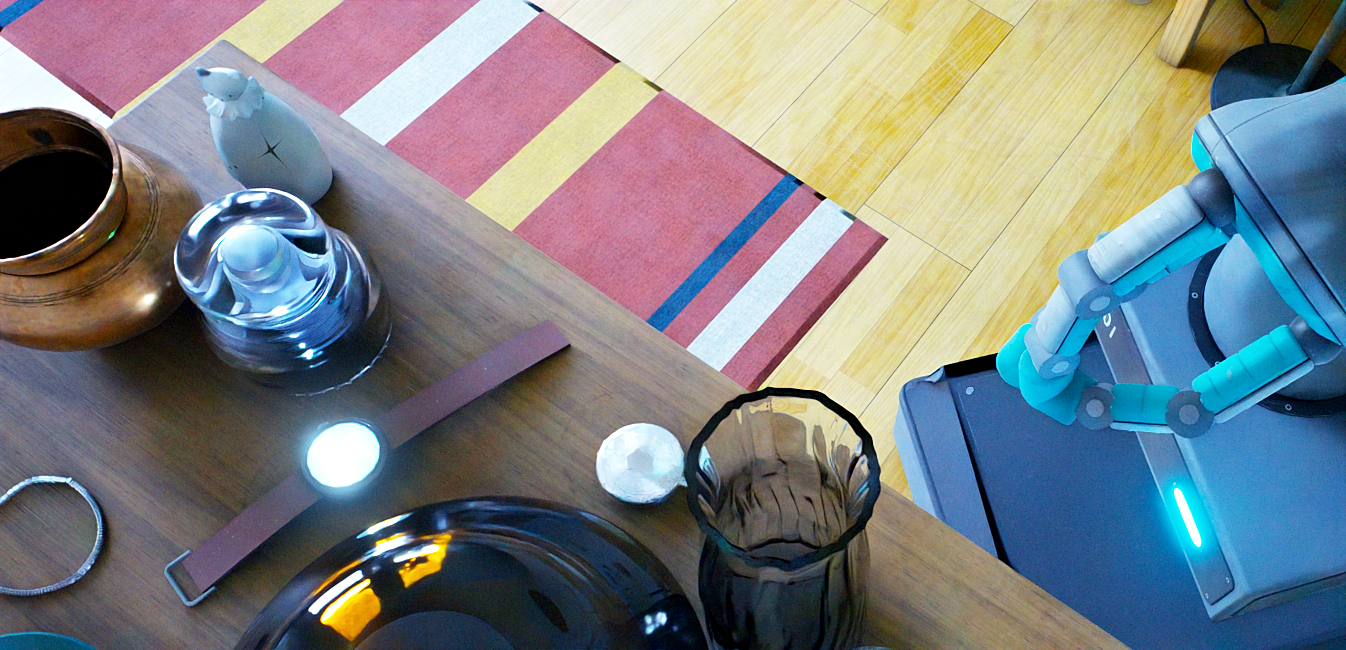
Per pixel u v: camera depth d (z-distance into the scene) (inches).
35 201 24.05
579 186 65.84
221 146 23.87
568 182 65.89
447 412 23.53
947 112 70.54
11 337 21.91
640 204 65.70
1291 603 48.84
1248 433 32.88
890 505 24.08
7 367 23.64
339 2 69.72
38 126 22.13
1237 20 75.72
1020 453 50.61
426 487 23.37
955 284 65.56
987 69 72.20
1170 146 70.96
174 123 26.37
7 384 23.49
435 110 67.12
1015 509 49.51
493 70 68.64
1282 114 14.83
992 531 49.04
